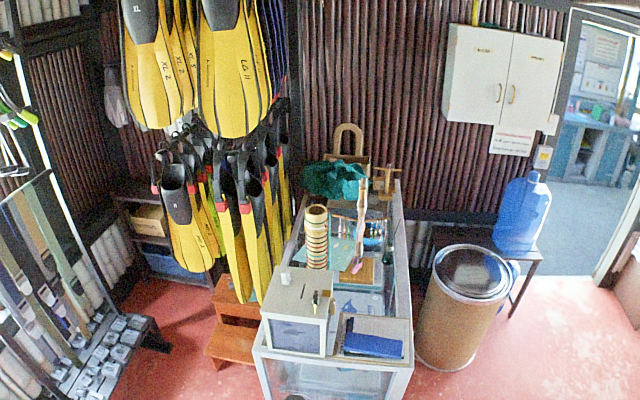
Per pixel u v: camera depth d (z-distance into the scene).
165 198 1.216
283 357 0.841
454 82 1.463
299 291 0.814
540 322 1.982
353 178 1.484
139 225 2.169
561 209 3.149
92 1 1.652
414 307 2.215
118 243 2.215
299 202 1.768
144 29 0.904
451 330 1.588
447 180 1.936
